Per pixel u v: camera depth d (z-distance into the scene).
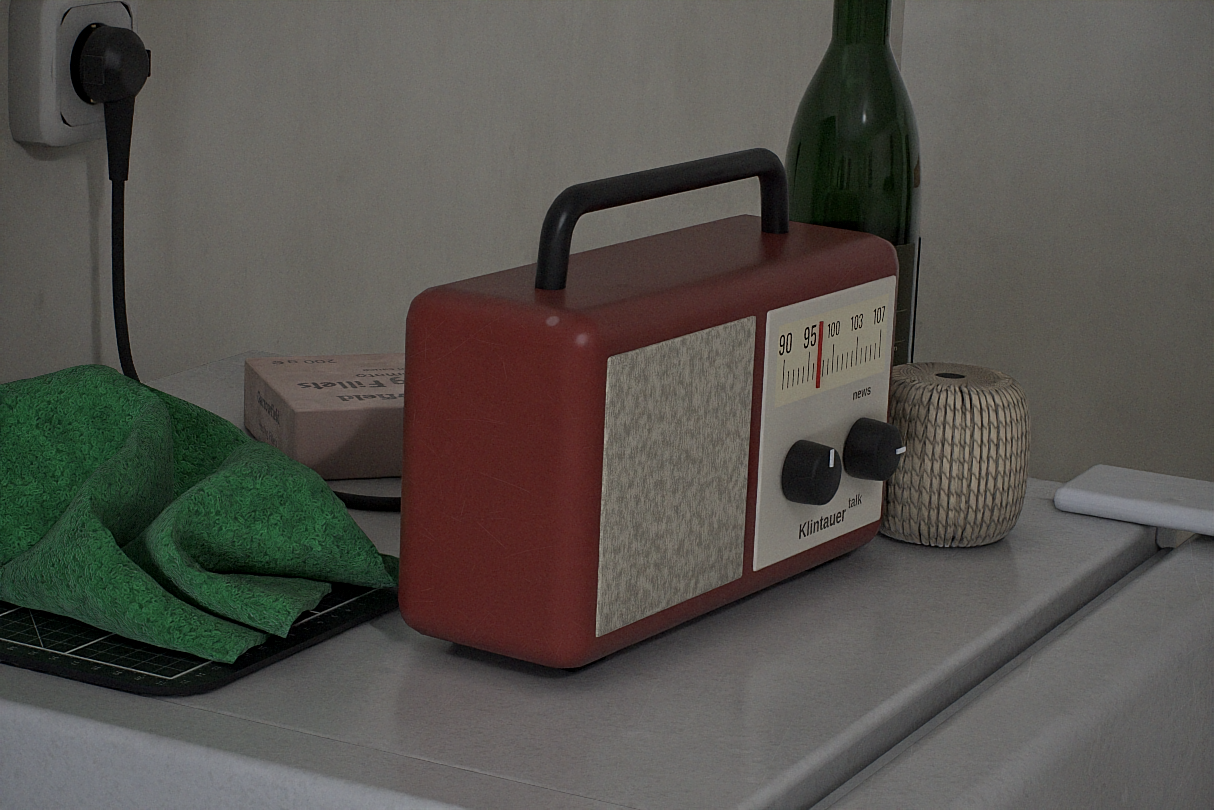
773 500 1.268
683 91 2.233
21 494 1.250
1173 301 2.521
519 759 1.098
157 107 1.664
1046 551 1.388
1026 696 1.202
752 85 2.336
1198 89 2.478
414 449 1.188
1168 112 2.494
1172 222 2.509
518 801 1.058
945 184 2.595
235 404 1.592
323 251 1.833
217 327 1.745
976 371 1.405
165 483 1.248
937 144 2.592
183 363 1.720
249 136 1.746
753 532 1.261
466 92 1.956
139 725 1.116
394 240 1.904
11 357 1.582
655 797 1.067
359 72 1.840
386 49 1.863
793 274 1.261
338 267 1.850
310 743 1.105
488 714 1.144
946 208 2.599
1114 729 1.214
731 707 1.163
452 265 1.972
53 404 1.264
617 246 1.277
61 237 1.605
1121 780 1.233
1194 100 2.482
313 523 1.227
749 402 1.239
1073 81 2.526
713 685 1.187
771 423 1.256
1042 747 1.152
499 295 1.170
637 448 1.173
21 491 1.250
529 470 1.159
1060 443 2.590
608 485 1.160
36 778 1.130
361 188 1.861
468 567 1.183
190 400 1.596
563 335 1.142
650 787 1.077
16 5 1.538
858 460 1.308
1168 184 2.505
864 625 1.269
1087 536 1.415
